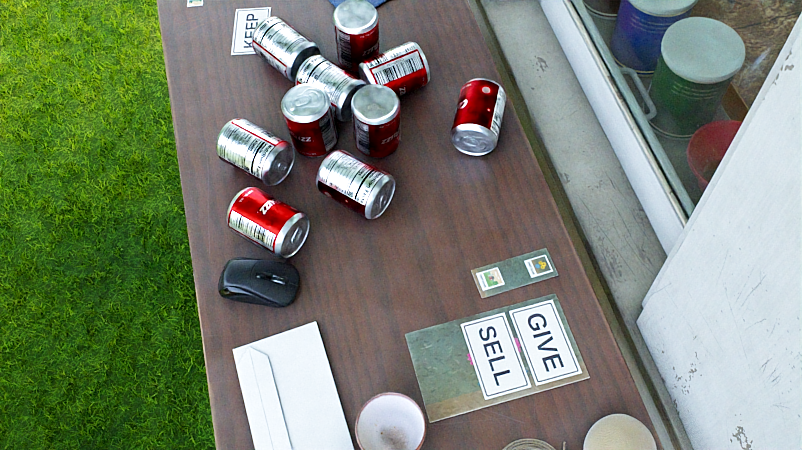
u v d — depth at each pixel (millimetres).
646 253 982
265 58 1106
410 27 1169
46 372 1682
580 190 1036
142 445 1596
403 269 956
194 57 1160
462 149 1031
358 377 886
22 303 1787
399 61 1048
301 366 890
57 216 1912
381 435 837
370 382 882
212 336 923
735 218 632
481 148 1018
